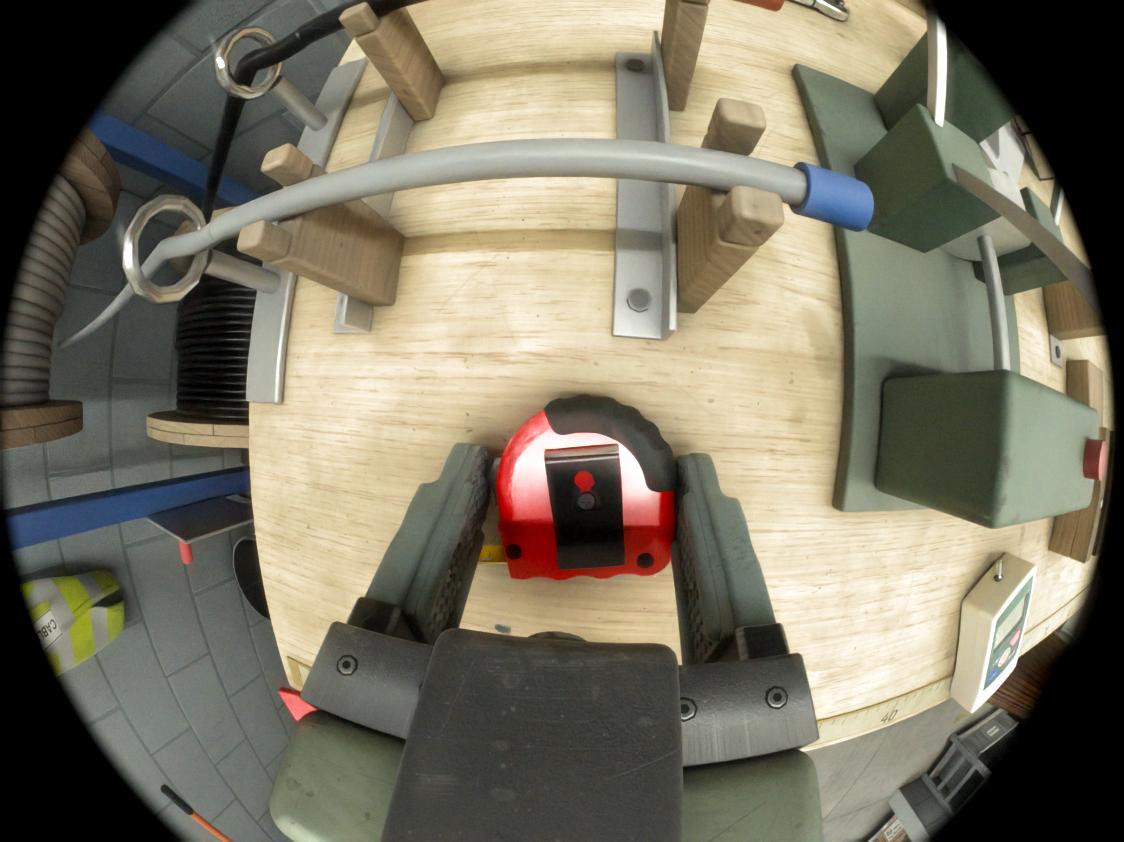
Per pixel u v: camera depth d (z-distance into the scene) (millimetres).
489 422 159
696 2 71
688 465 122
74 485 383
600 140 71
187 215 94
